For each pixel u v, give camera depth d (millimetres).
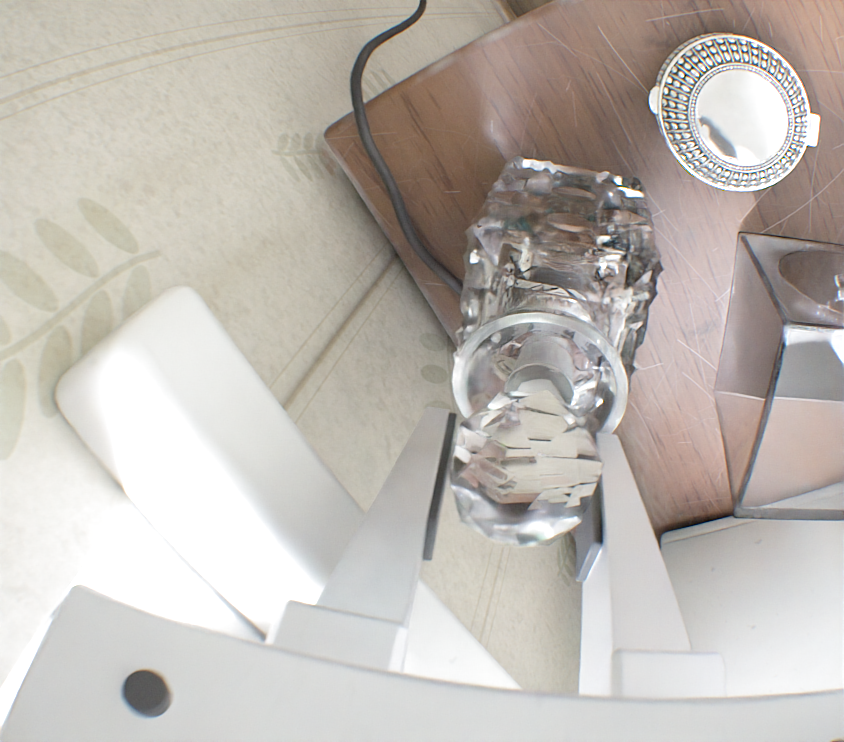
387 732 58
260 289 203
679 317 241
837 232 199
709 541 279
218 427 120
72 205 143
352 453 217
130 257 158
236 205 204
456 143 226
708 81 165
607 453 131
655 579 101
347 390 227
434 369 288
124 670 59
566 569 346
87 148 151
